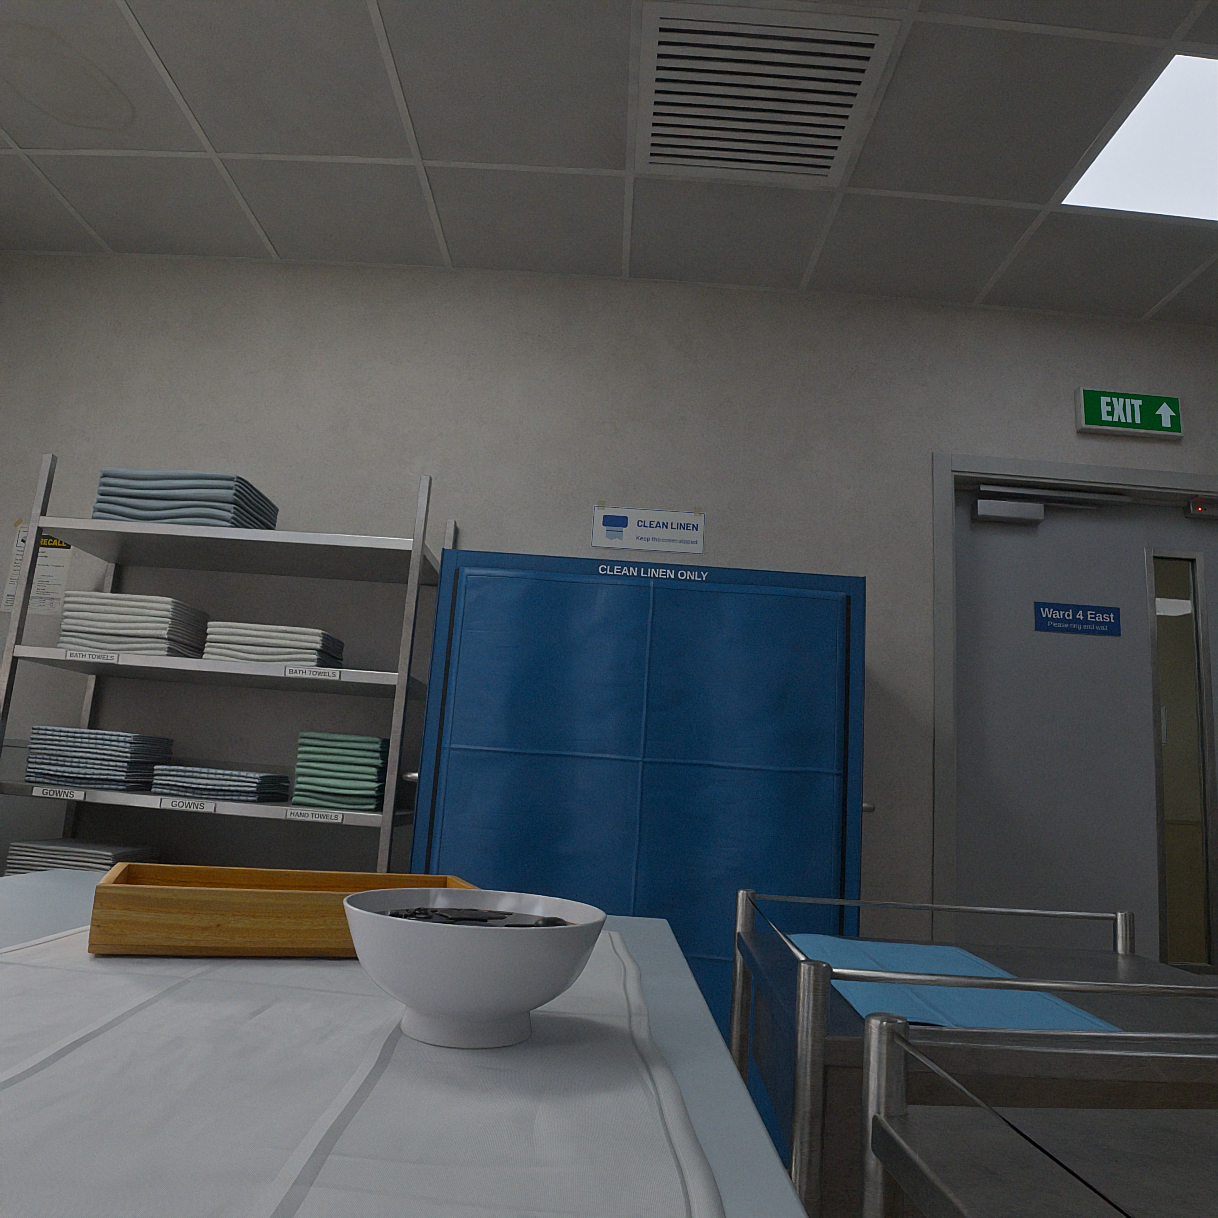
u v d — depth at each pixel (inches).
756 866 79.60
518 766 81.23
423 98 87.44
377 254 115.58
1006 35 74.56
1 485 112.19
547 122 89.85
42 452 113.08
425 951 18.30
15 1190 11.02
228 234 112.65
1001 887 107.10
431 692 83.59
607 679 83.12
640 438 113.72
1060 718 111.16
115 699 106.88
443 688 83.63
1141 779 109.68
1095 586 114.53
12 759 105.37
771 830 80.07
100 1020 18.75
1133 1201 13.10
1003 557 115.23
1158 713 111.20
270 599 109.41
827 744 82.48
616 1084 17.56
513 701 82.32
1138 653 112.83
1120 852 107.93
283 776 98.14
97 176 101.76
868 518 111.80
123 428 113.75
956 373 115.76
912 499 112.33
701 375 115.46
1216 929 105.98
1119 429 112.70
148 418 114.02
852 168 93.11
